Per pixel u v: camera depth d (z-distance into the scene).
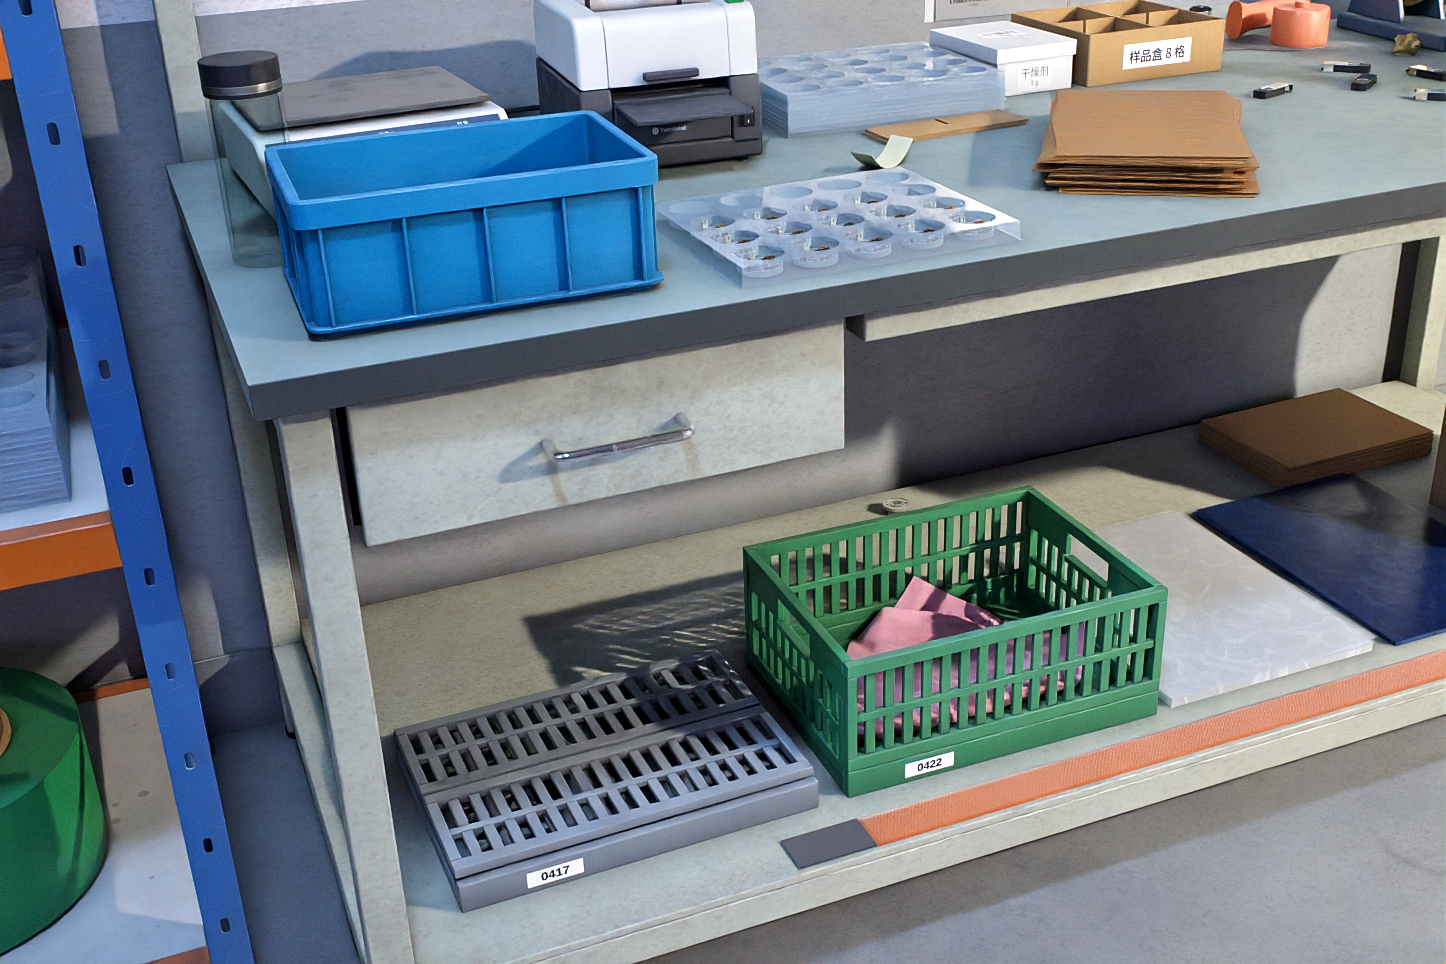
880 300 1.380
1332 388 2.747
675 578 2.226
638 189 1.318
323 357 1.249
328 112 1.631
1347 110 1.853
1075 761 1.806
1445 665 1.955
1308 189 1.566
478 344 1.262
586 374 1.331
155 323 1.959
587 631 2.106
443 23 1.950
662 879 1.651
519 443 1.332
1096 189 1.582
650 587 2.206
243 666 2.177
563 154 1.485
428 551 2.218
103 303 1.334
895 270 1.389
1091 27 2.090
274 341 1.286
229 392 1.965
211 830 1.564
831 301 1.362
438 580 2.241
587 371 1.330
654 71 1.680
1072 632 1.788
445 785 1.733
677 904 1.615
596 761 1.768
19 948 1.653
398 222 1.265
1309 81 1.997
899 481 2.476
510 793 1.747
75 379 1.728
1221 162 1.546
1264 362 2.665
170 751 1.515
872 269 1.394
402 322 1.304
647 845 1.674
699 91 1.703
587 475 1.368
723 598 2.171
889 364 2.386
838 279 1.373
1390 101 1.884
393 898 1.469
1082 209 1.534
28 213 1.856
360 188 1.432
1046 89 2.003
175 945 1.648
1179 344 2.581
